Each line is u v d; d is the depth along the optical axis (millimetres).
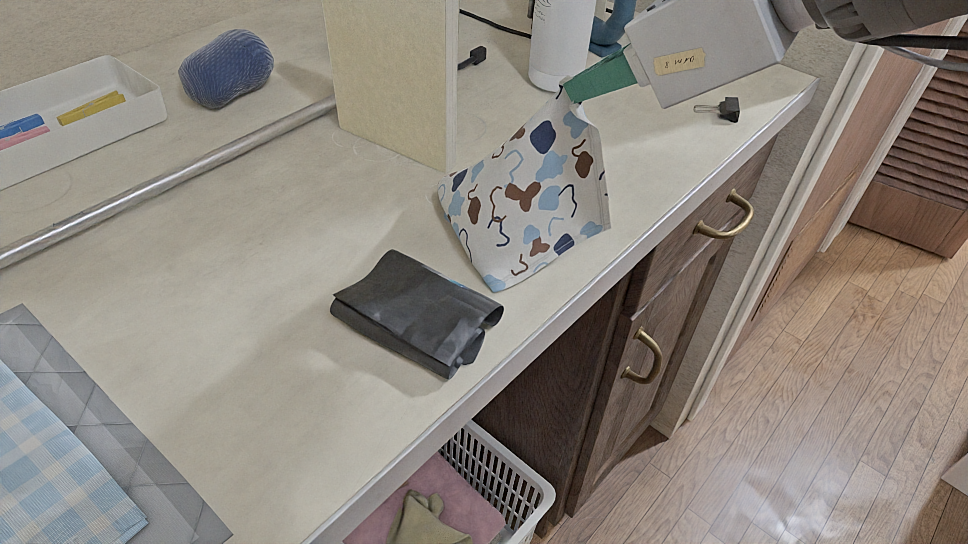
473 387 506
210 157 669
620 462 1452
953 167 1808
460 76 840
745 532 1353
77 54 809
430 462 1312
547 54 780
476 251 576
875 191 1949
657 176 704
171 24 876
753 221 1051
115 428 462
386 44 630
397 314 522
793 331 1741
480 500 1265
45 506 416
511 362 529
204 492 438
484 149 728
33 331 520
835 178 1385
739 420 1541
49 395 479
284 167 692
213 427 472
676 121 783
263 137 704
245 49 753
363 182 679
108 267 580
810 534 1356
